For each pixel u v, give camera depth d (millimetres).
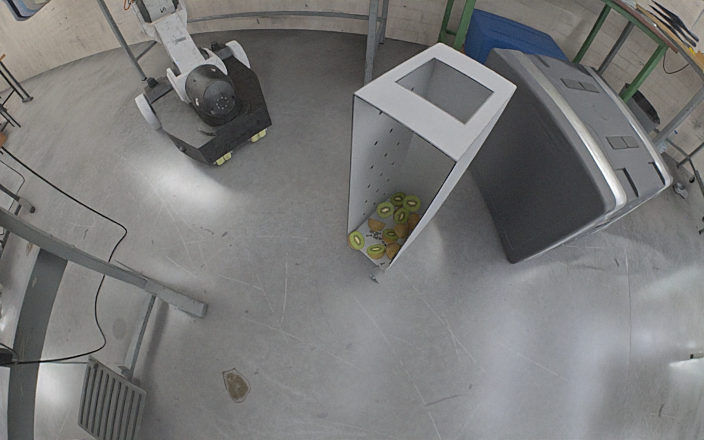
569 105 511
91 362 505
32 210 890
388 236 791
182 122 870
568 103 515
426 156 657
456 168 325
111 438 427
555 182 526
